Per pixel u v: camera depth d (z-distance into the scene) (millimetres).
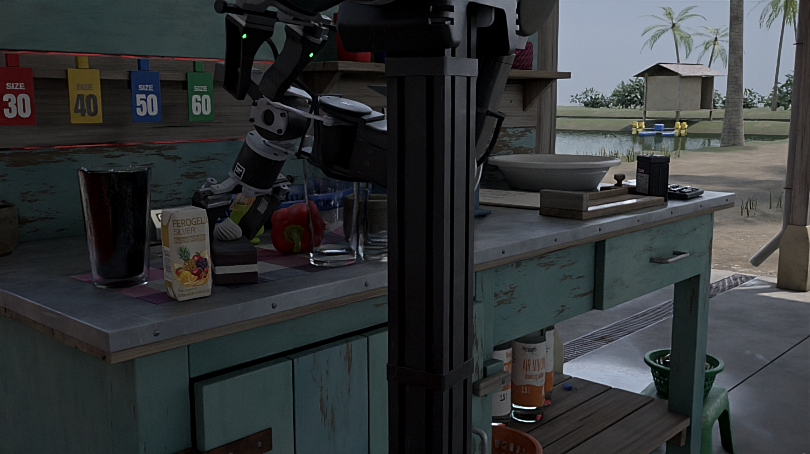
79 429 961
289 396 970
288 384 966
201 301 897
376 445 1094
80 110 1253
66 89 1301
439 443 744
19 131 1254
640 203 1651
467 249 757
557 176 1939
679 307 1959
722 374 3074
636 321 3823
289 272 1044
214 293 934
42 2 1259
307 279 1007
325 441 1022
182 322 838
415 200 722
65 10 1286
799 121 4344
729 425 2364
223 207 981
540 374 1919
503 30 765
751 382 2986
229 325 884
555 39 2369
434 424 744
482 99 848
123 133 1381
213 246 1000
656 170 1755
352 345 1040
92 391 924
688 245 1814
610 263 1552
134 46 1379
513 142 2231
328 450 1028
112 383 876
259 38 770
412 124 713
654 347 3411
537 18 840
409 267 735
